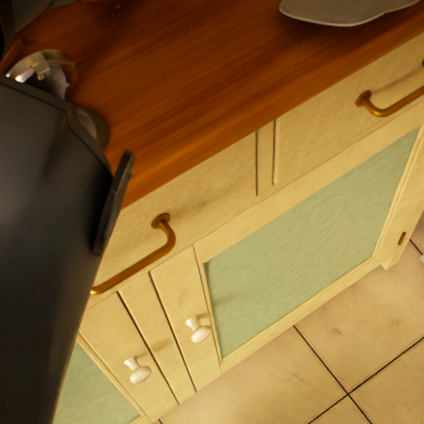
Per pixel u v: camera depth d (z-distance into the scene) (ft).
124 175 0.812
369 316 4.928
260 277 3.403
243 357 4.387
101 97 1.877
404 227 4.343
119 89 1.891
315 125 2.362
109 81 1.894
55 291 0.859
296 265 3.622
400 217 4.084
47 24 1.917
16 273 0.808
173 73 1.927
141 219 2.117
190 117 1.896
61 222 0.788
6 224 0.760
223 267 2.976
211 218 2.427
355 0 2.045
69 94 1.866
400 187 3.631
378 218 3.896
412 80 2.578
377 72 2.339
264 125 2.016
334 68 2.014
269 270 3.405
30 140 0.746
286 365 4.746
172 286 2.719
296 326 4.835
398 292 5.009
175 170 1.896
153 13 1.973
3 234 0.765
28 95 0.770
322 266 3.953
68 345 0.986
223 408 4.607
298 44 2.010
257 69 1.968
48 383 1.006
